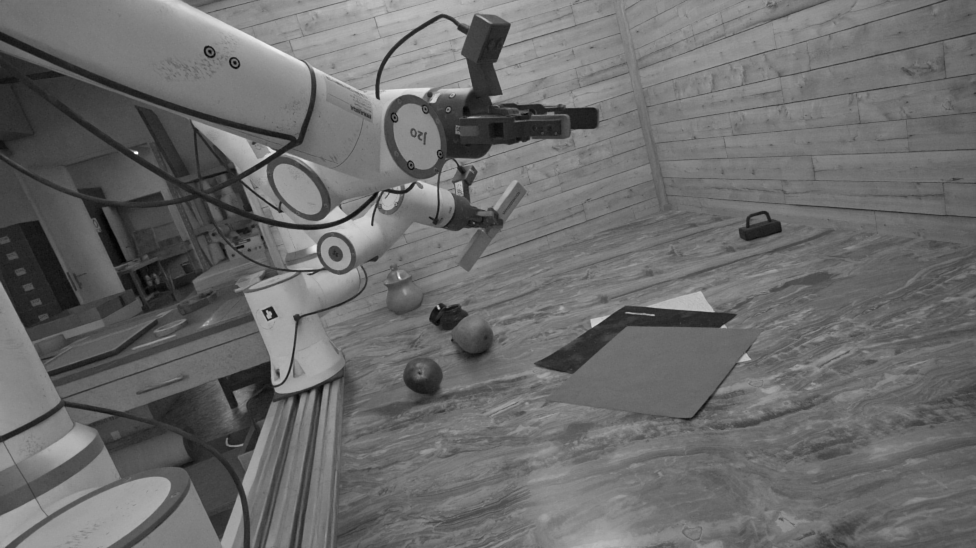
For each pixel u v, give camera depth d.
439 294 1.700
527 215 1.797
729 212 1.566
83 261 6.367
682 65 1.549
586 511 0.619
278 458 0.904
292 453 0.898
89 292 6.269
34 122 6.561
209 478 2.419
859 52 1.040
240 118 0.446
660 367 0.871
